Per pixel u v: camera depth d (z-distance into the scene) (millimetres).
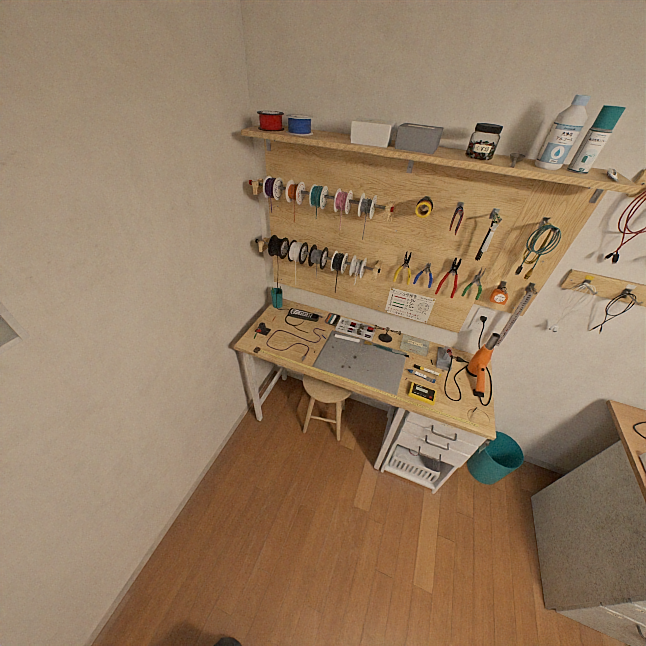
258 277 1594
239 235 1319
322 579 1350
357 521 1531
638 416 1237
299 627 1230
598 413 1413
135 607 1247
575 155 804
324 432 1891
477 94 880
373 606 1291
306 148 1130
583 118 735
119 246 807
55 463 811
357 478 1691
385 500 1613
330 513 1552
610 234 969
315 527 1501
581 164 795
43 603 900
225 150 1084
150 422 1123
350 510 1567
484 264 1152
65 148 629
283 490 1623
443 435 1211
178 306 1087
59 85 590
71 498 890
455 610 1295
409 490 1657
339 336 1484
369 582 1351
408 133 880
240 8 959
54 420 775
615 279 1030
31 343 674
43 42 549
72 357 773
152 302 969
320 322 1577
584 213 937
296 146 1139
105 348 856
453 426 1181
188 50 831
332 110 1046
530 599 1335
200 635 1199
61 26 566
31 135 572
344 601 1298
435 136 857
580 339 1223
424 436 1317
